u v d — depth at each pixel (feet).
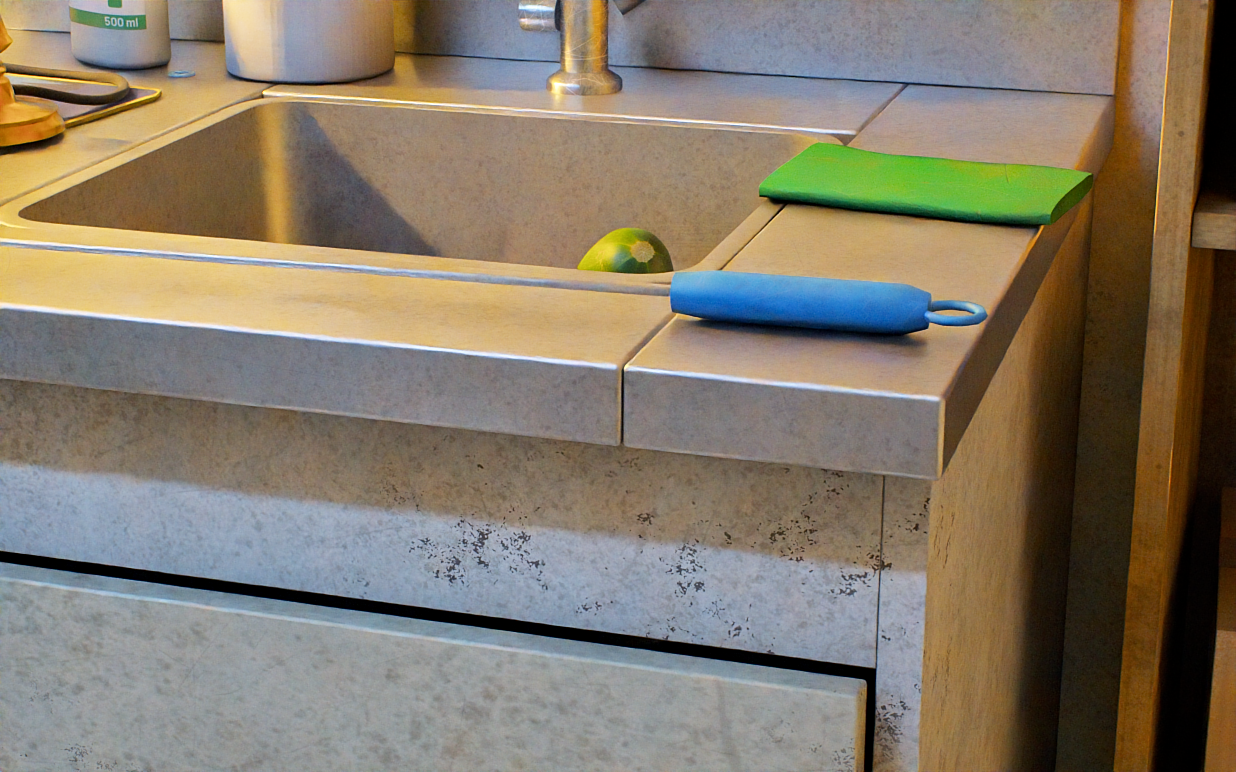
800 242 3.649
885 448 2.981
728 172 4.479
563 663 3.300
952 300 3.196
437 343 3.150
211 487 3.469
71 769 3.627
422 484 3.357
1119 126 4.801
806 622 3.234
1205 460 4.919
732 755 3.260
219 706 3.505
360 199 4.729
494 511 3.333
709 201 4.504
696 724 3.263
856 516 3.164
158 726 3.551
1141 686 4.090
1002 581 3.970
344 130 4.705
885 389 2.967
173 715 3.536
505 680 3.338
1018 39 4.756
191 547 3.511
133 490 3.513
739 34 4.933
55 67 5.026
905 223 3.761
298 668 3.441
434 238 4.700
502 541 3.344
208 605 3.463
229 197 4.583
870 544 3.170
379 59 4.914
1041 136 4.376
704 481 3.218
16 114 4.284
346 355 3.182
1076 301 4.712
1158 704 4.291
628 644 3.690
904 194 3.825
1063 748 5.249
